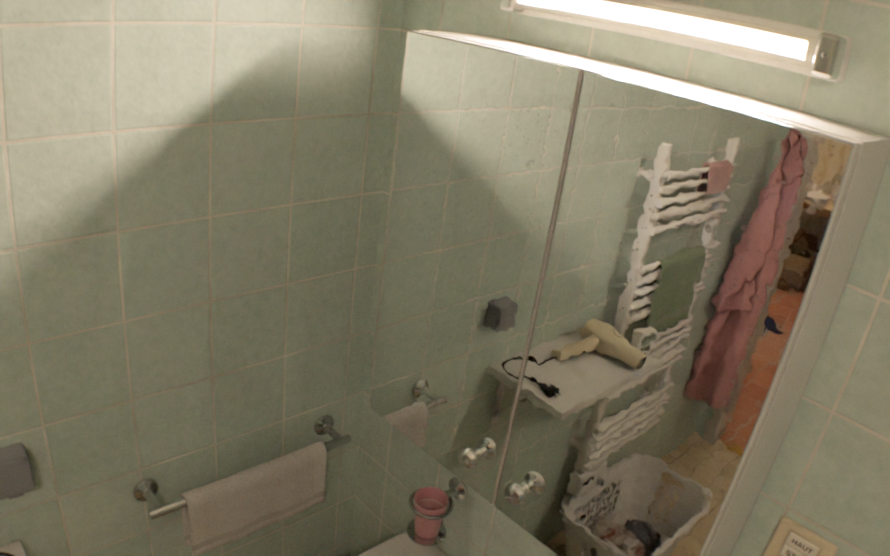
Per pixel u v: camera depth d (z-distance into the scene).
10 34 0.749
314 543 1.548
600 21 0.816
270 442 1.328
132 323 1.025
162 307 1.052
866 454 0.712
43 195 0.857
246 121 1.031
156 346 1.070
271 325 1.220
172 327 1.079
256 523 1.264
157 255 1.013
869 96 0.646
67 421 1.002
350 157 1.198
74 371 0.982
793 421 0.776
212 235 1.068
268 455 1.338
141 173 0.945
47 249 0.888
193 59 0.932
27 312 0.898
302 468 1.292
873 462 0.707
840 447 0.735
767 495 0.817
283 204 1.139
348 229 1.259
